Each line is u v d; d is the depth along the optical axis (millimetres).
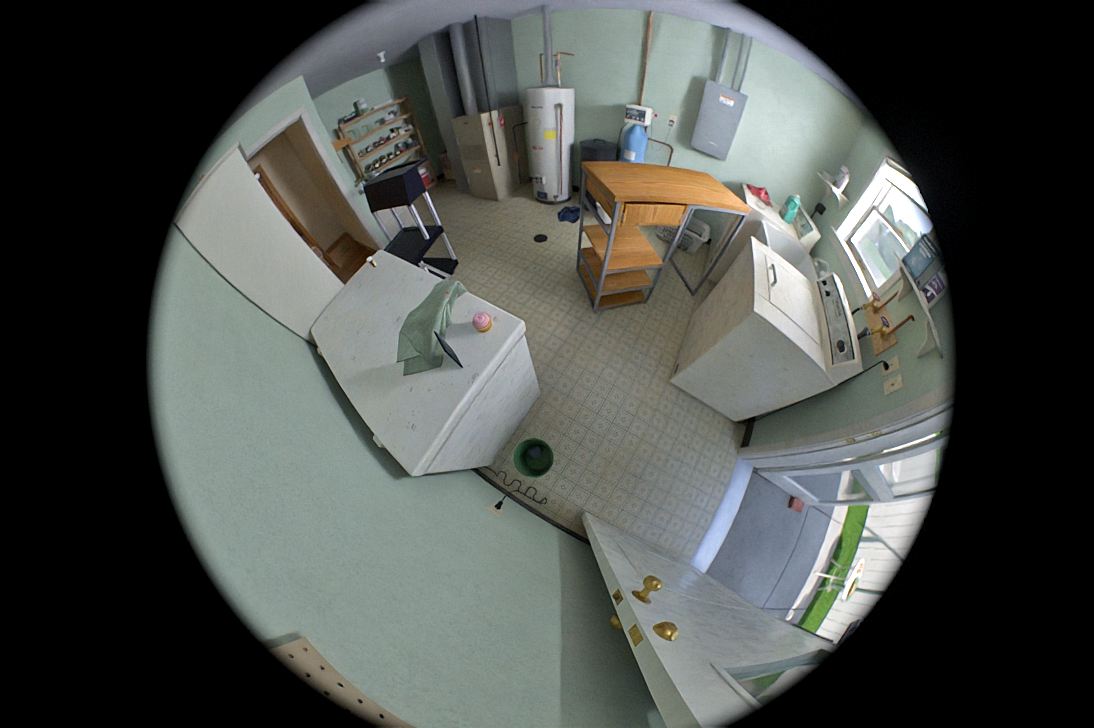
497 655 169
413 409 617
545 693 100
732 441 1308
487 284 1914
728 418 1378
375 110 1201
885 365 266
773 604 601
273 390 340
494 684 100
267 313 533
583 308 1775
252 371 282
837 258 678
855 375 446
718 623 238
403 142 2029
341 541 217
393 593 197
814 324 646
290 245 507
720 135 1014
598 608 440
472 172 2218
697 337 1303
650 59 699
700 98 842
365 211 1553
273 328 528
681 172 1044
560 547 844
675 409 1434
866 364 406
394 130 1734
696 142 1217
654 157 1657
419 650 114
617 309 1765
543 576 534
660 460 1307
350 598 128
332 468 368
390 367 675
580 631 308
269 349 424
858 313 494
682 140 1328
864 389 394
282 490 182
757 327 714
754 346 792
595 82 1147
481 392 702
